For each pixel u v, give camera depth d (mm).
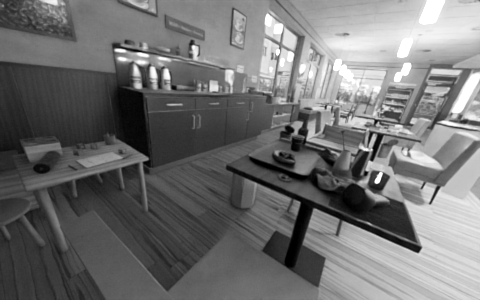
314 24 5314
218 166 2408
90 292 907
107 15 1658
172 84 2372
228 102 2611
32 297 861
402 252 1386
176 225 1377
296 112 5707
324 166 919
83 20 1543
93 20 1592
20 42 1316
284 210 1698
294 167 853
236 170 778
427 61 8031
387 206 635
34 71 1406
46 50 1426
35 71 1410
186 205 1604
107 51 1735
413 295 1083
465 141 1944
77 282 942
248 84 3772
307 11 4512
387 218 570
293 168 841
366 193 554
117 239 263
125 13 1760
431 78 8494
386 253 1359
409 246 489
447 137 2365
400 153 2374
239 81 3485
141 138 1867
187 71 2496
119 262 234
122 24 1767
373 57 8533
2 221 903
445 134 2376
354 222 554
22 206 1007
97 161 1161
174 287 566
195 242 1254
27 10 1287
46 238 1153
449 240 1575
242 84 3589
